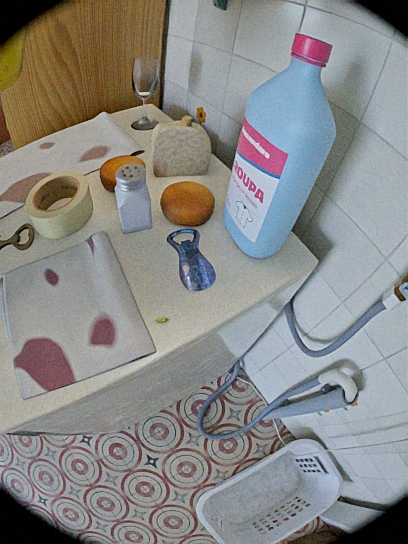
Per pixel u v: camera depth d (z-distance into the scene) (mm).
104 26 419
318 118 216
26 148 491
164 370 372
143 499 762
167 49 574
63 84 497
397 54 187
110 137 520
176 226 412
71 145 502
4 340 280
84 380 276
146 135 546
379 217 349
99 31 425
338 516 629
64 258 353
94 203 422
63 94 520
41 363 272
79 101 568
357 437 582
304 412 665
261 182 295
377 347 443
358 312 462
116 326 312
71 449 833
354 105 293
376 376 464
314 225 480
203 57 490
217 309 347
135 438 916
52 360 277
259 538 575
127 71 574
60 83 489
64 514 631
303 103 211
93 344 297
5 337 282
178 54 551
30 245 362
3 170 447
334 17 218
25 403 243
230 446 941
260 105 243
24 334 286
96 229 393
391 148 279
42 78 444
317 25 250
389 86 229
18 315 298
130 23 448
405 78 201
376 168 317
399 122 248
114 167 422
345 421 613
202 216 396
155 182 462
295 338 633
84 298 328
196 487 824
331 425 687
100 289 337
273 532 584
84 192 368
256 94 246
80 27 386
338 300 500
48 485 701
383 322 412
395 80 215
